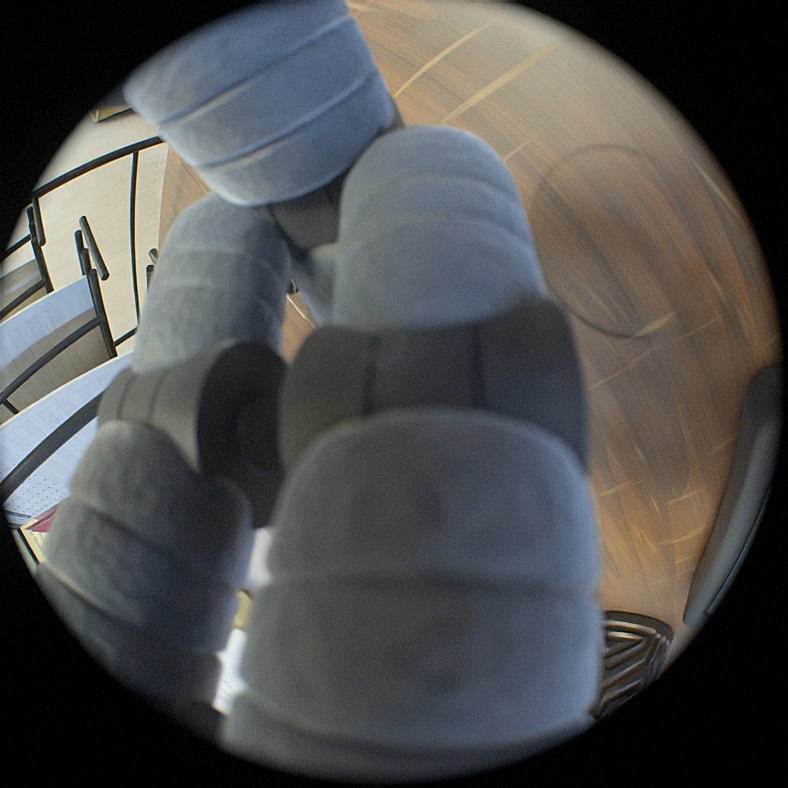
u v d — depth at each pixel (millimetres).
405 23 80
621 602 171
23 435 123
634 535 142
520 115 86
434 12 72
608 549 158
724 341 78
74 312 152
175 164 217
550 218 102
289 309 221
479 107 92
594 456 139
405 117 109
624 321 104
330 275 50
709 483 101
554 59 65
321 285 52
